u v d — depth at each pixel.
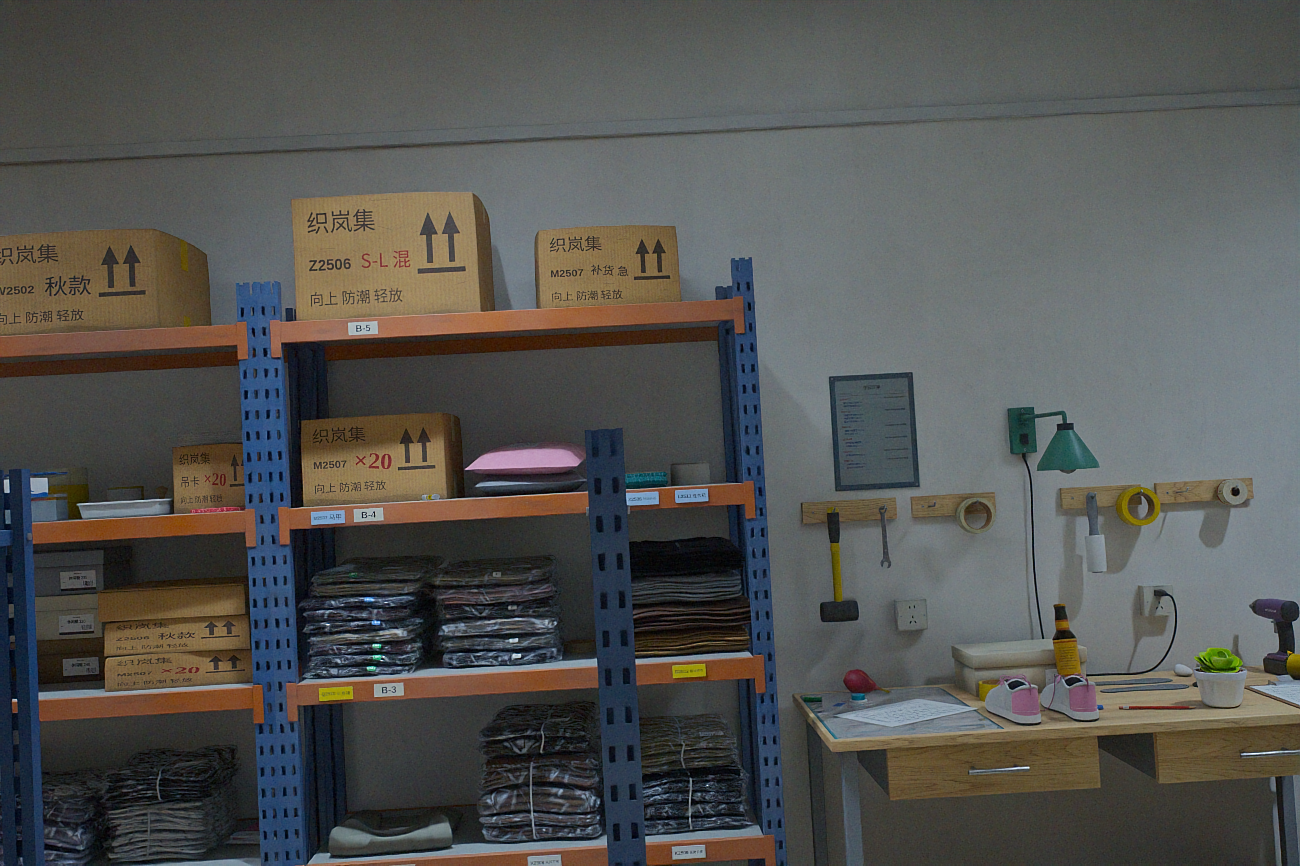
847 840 2.985
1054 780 3.002
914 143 3.687
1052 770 3.003
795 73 3.684
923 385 3.662
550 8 3.671
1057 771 3.003
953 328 3.671
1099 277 3.688
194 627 3.133
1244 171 3.712
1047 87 3.704
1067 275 3.686
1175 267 3.696
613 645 1.681
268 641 3.097
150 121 3.626
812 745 3.531
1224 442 3.681
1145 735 3.079
